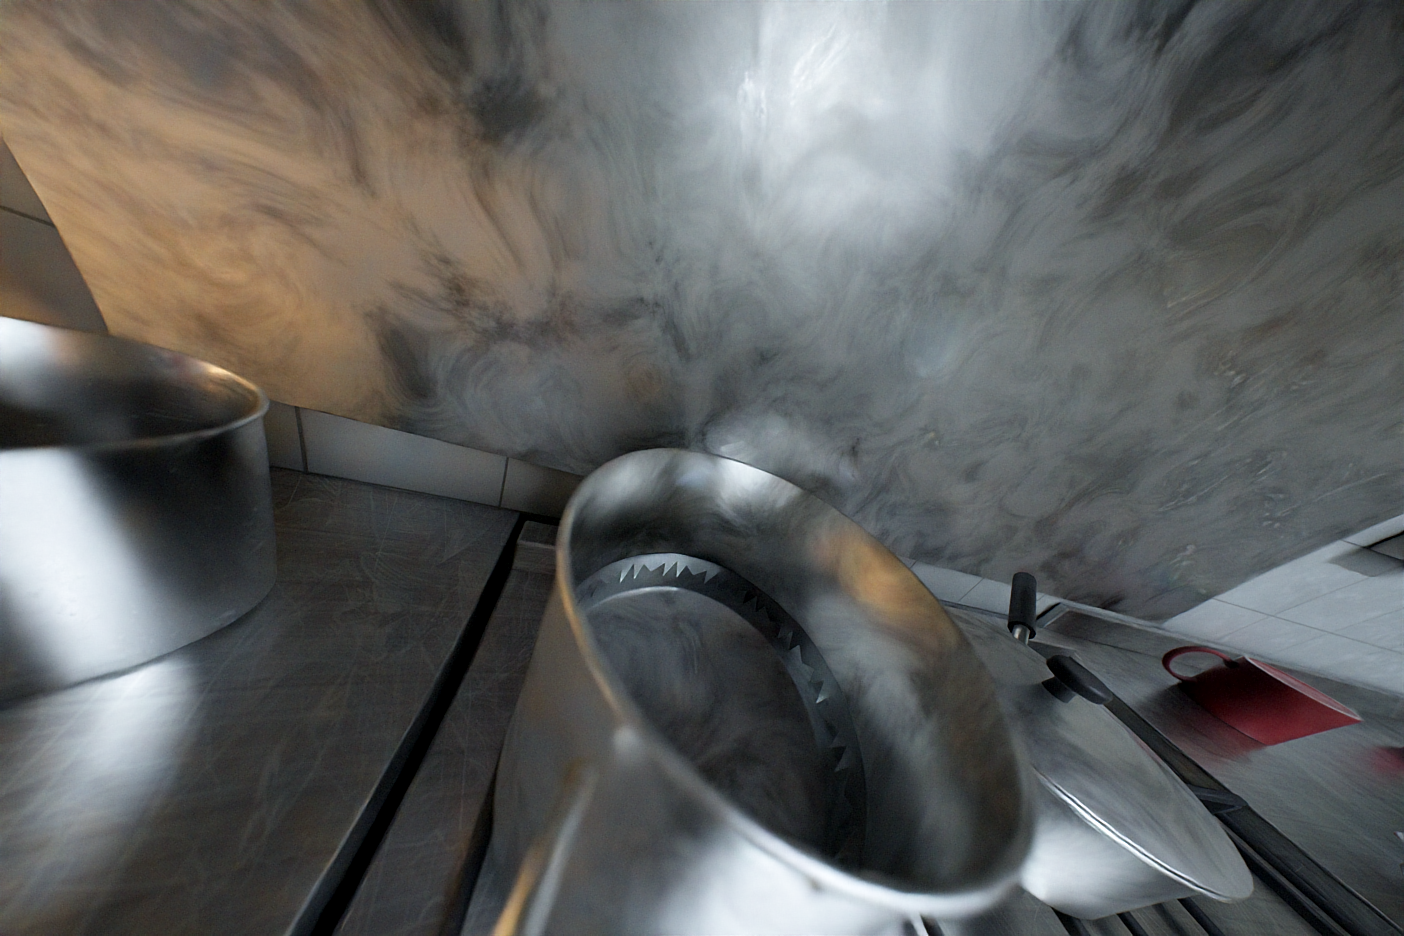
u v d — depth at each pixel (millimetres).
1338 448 551
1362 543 684
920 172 303
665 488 265
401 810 226
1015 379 420
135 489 185
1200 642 801
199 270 276
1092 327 402
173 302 283
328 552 303
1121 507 566
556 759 135
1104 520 578
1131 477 534
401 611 285
